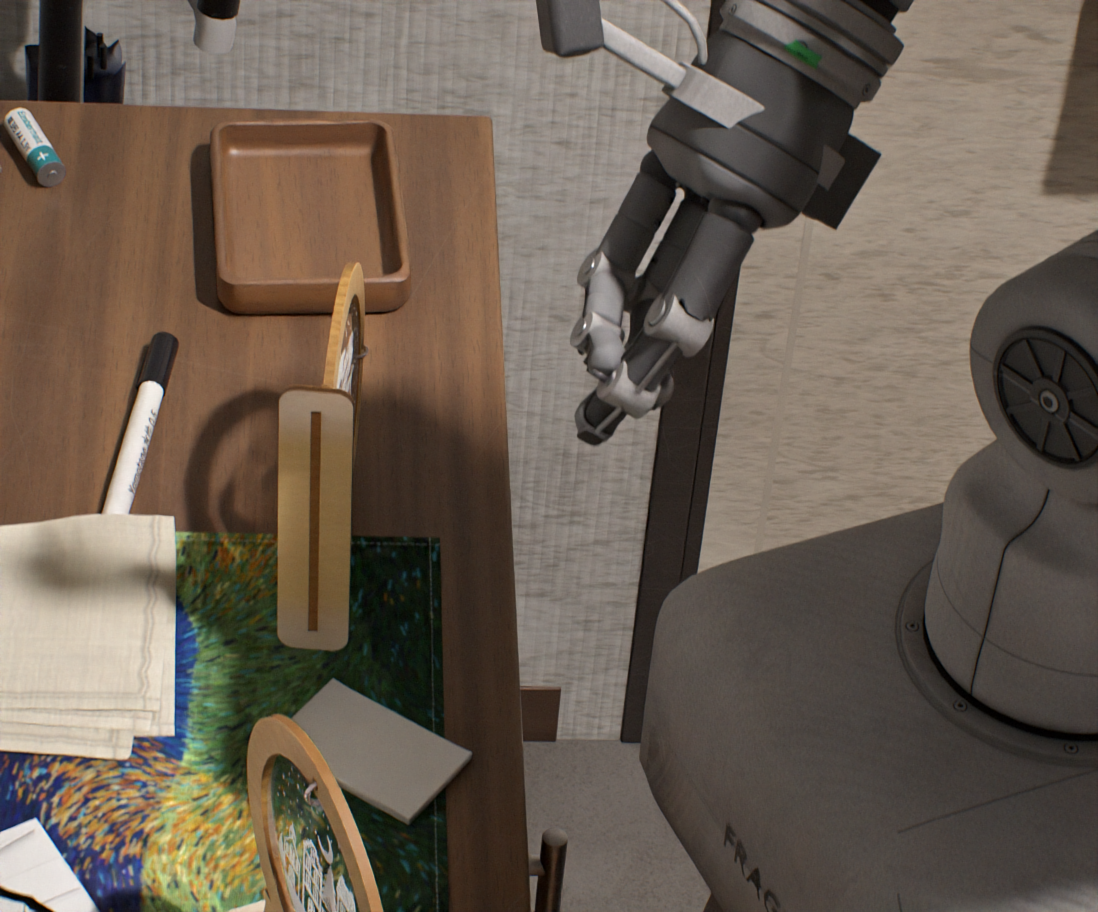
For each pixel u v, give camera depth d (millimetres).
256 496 1342
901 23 2036
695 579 1205
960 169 2119
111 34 1949
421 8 1946
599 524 2253
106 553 1292
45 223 1474
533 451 2202
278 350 1416
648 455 2210
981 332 1067
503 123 2009
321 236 1474
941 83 2070
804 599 1186
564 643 2335
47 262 1452
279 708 1247
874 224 2148
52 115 1540
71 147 1521
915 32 2041
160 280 1448
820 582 1193
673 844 2333
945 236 2158
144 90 1979
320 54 1966
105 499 1333
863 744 1133
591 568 2283
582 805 2356
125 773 1215
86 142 1525
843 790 1123
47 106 1545
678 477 2220
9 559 1293
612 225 1061
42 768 1214
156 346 1394
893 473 2307
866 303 2196
